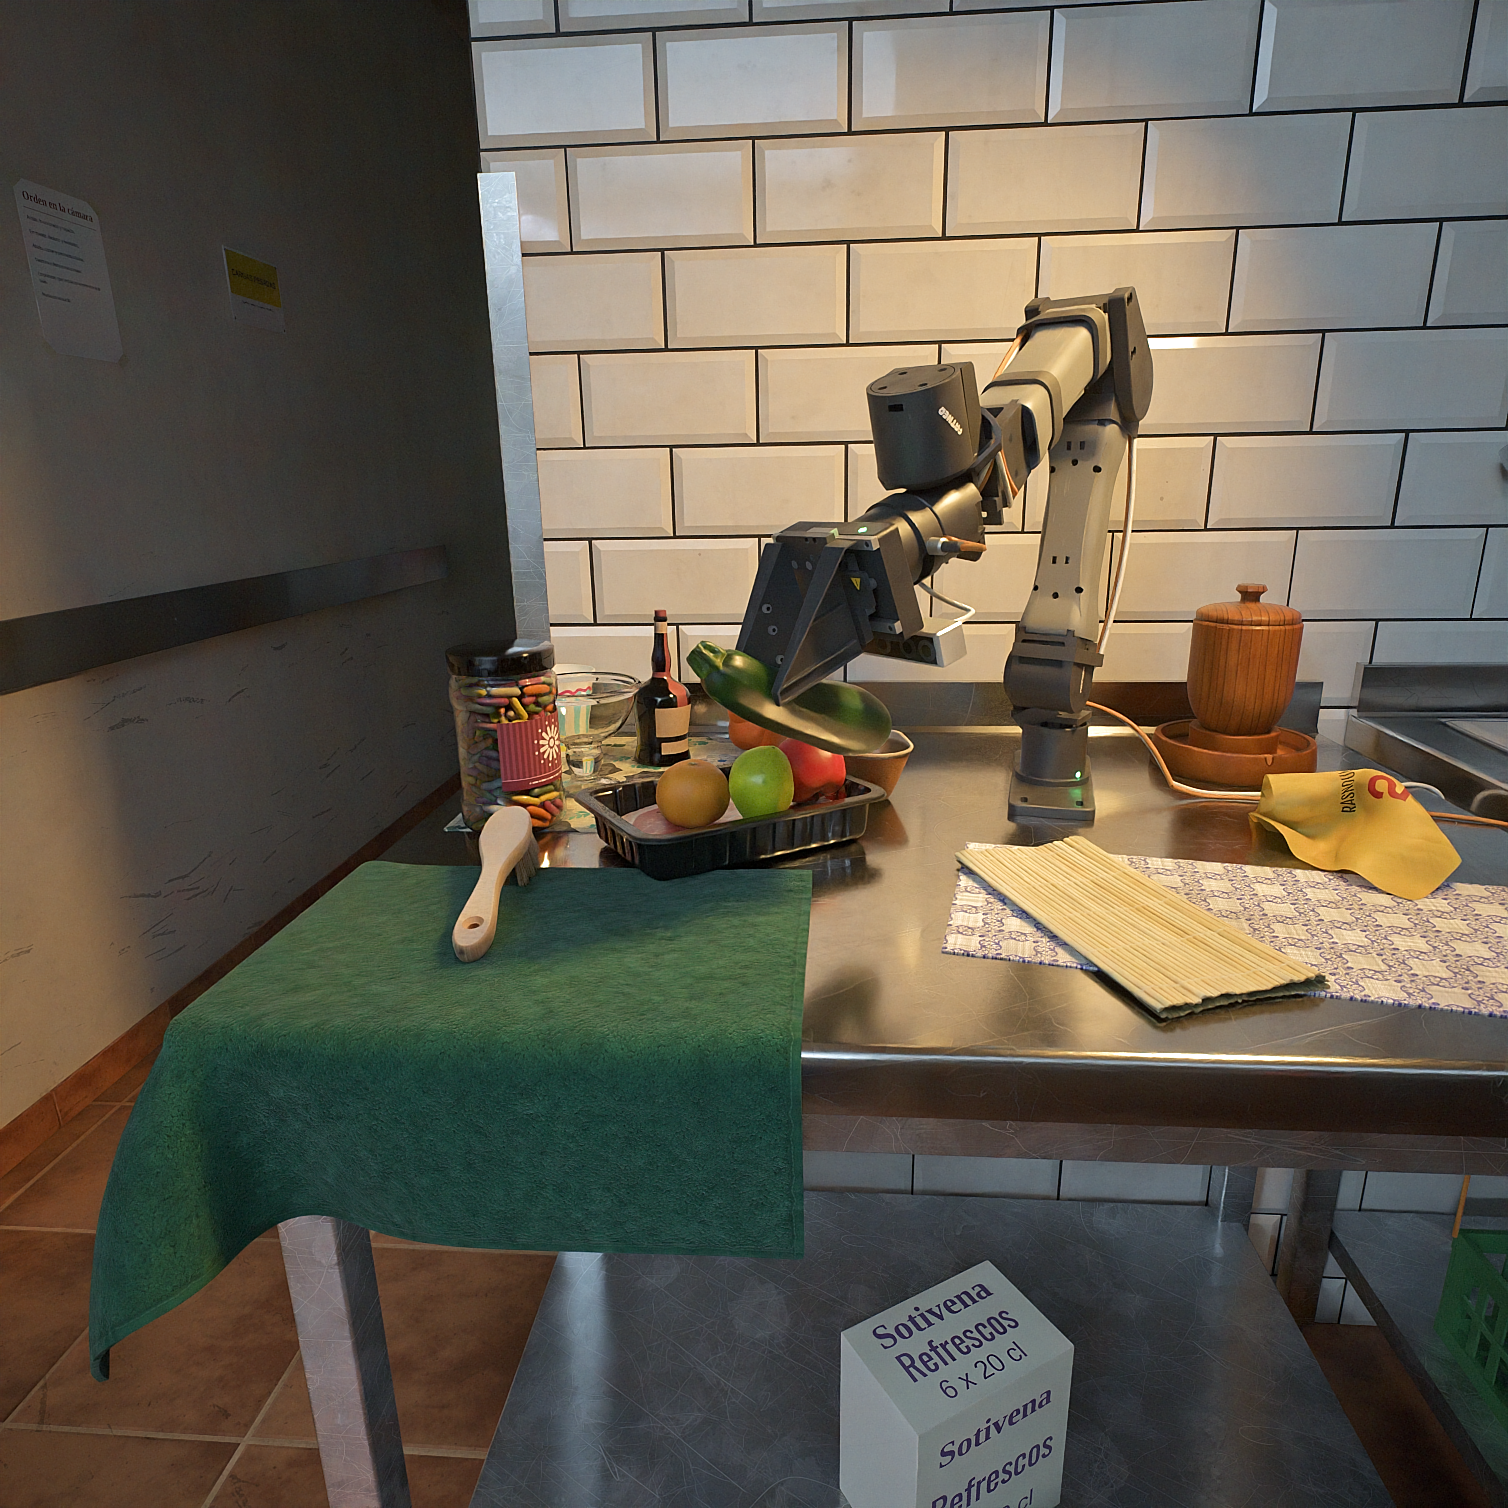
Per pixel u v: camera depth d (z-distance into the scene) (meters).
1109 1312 1.130
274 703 2.586
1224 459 1.076
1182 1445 0.975
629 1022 0.543
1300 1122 0.511
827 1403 1.026
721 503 1.131
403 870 0.764
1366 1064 0.504
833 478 1.113
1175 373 1.055
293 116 2.664
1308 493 1.078
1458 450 1.054
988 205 1.024
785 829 0.767
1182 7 0.964
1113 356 0.823
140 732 2.086
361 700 3.063
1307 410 1.057
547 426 1.122
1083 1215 1.279
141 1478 1.201
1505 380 1.032
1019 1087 0.518
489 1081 0.534
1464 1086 0.498
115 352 2.007
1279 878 0.727
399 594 3.328
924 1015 0.554
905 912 0.685
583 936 0.648
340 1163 0.566
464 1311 1.435
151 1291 0.526
